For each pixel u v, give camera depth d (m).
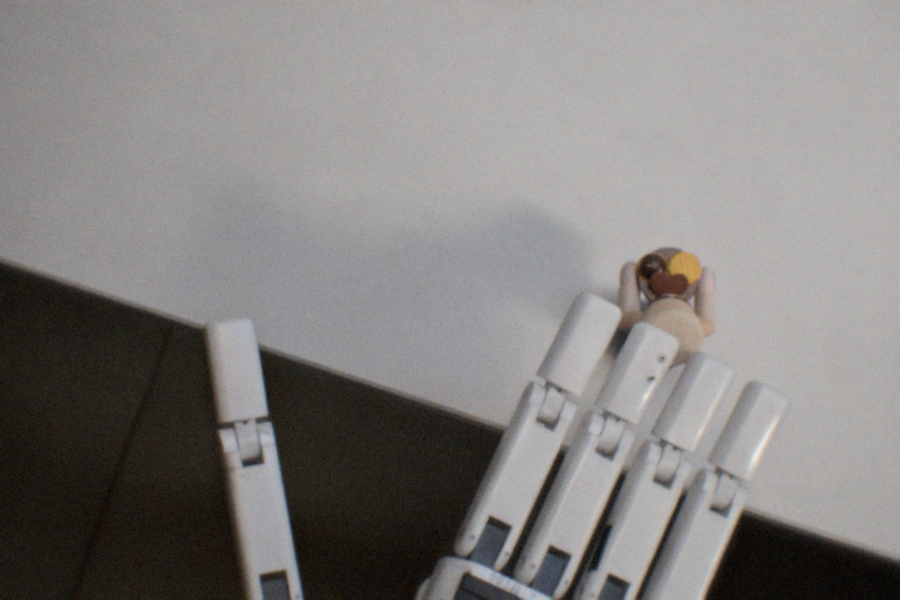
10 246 0.586
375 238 0.587
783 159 0.593
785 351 0.581
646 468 0.508
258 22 0.601
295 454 1.290
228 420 0.476
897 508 0.572
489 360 0.580
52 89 0.596
